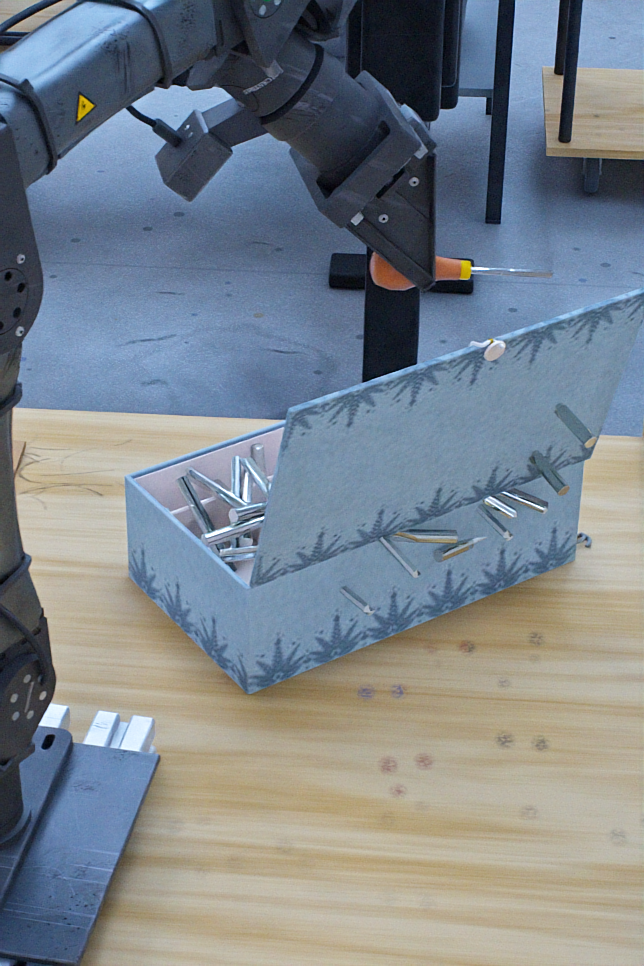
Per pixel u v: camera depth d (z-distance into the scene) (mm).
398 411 1377
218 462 1597
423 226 1334
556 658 1528
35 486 1707
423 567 1532
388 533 1483
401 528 1489
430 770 1425
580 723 1468
